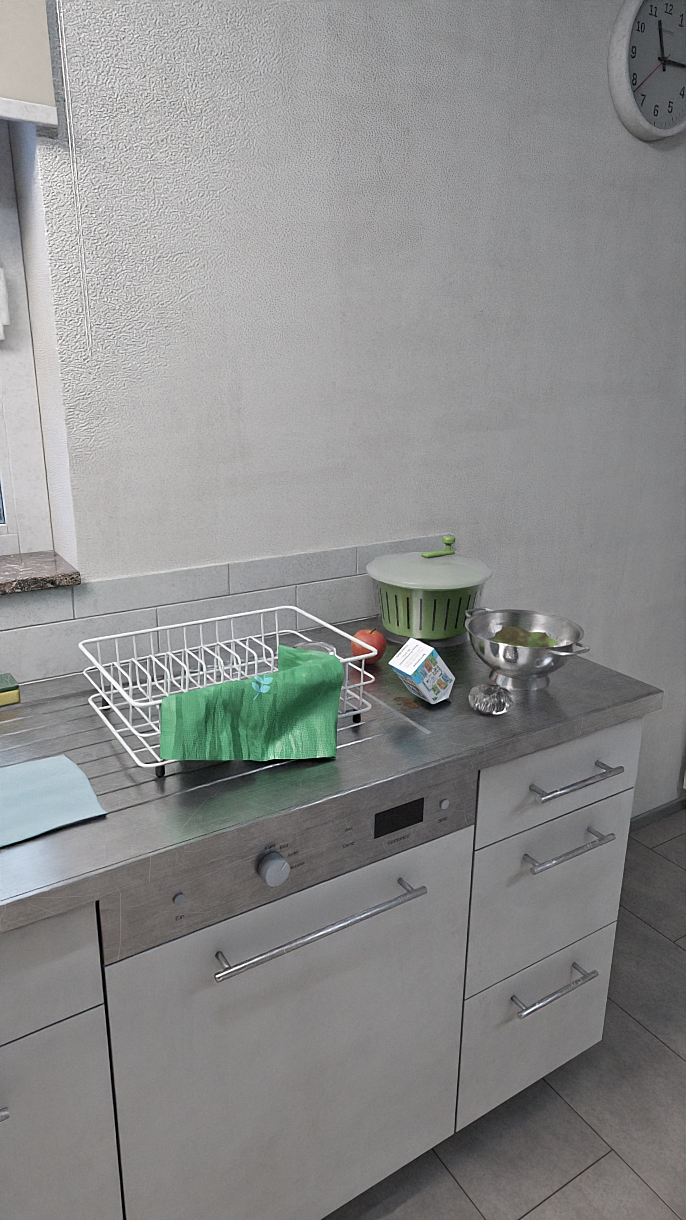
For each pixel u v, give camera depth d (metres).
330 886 1.146
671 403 2.160
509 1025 1.484
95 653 1.464
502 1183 1.497
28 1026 0.942
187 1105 1.108
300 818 1.040
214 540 1.541
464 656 1.563
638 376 2.062
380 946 1.237
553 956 1.503
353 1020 1.247
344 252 1.530
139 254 1.333
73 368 1.324
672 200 1.961
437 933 1.303
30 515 1.510
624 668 2.361
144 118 1.284
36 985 0.933
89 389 1.346
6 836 0.972
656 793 2.634
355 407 1.633
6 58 1.152
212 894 1.036
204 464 1.490
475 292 1.718
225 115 1.349
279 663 1.280
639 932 2.146
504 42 1.598
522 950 1.444
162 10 1.259
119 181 1.288
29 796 1.060
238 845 0.998
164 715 1.064
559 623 1.484
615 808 1.486
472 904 1.332
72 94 1.223
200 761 1.161
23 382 1.445
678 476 2.259
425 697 1.325
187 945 1.036
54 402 1.372
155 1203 1.123
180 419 1.443
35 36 1.164
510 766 1.292
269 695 1.140
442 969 1.334
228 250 1.410
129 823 0.997
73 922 0.938
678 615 2.437
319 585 1.690
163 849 0.945
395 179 1.548
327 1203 1.330
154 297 1.363
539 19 1.627
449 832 1.254
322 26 1.398
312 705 1.191
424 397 1.719
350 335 1.583
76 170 1.205
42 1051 0.961
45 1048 0.962
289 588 1.652
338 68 1.432
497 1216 1.442
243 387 1.491
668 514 2.280
